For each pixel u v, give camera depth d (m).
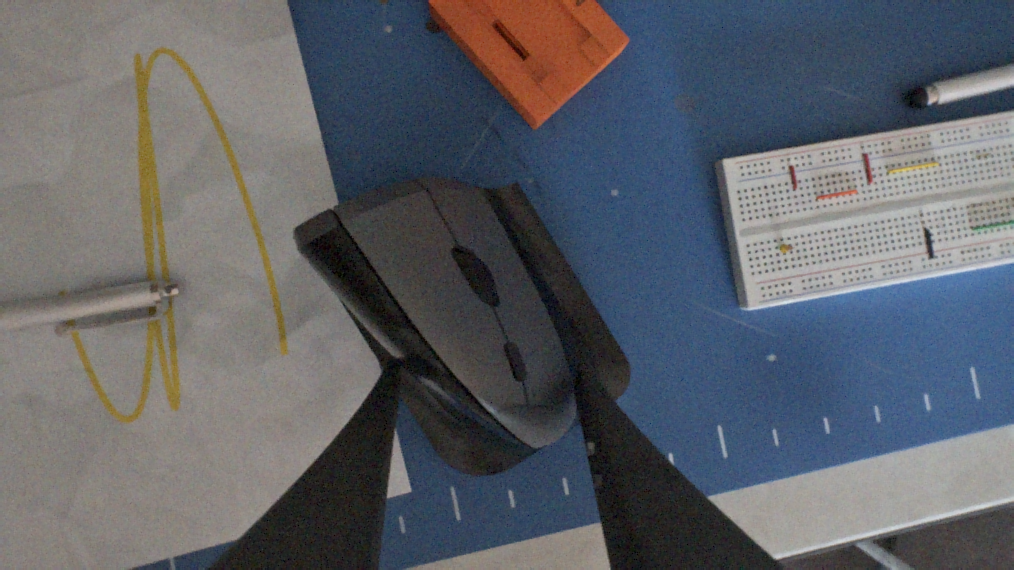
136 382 0.232
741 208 0.240
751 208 0.240
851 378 0.250
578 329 0.230
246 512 0.234
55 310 0.222
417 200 0.200
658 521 0.149
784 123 0.250
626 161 0.246
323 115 0.239
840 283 0.242
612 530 0.158
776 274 0.240
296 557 0.134
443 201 0.207
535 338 0.199
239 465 0.234
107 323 0.227
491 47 0.230
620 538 0.151
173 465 0.233
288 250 0.236
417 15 0.242
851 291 0.251
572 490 0.243
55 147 0.232
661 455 0.170
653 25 0.247
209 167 0.235
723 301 0.248
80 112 0.232
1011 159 0.246
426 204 0.201
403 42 0.241
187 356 0.234
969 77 0.247
